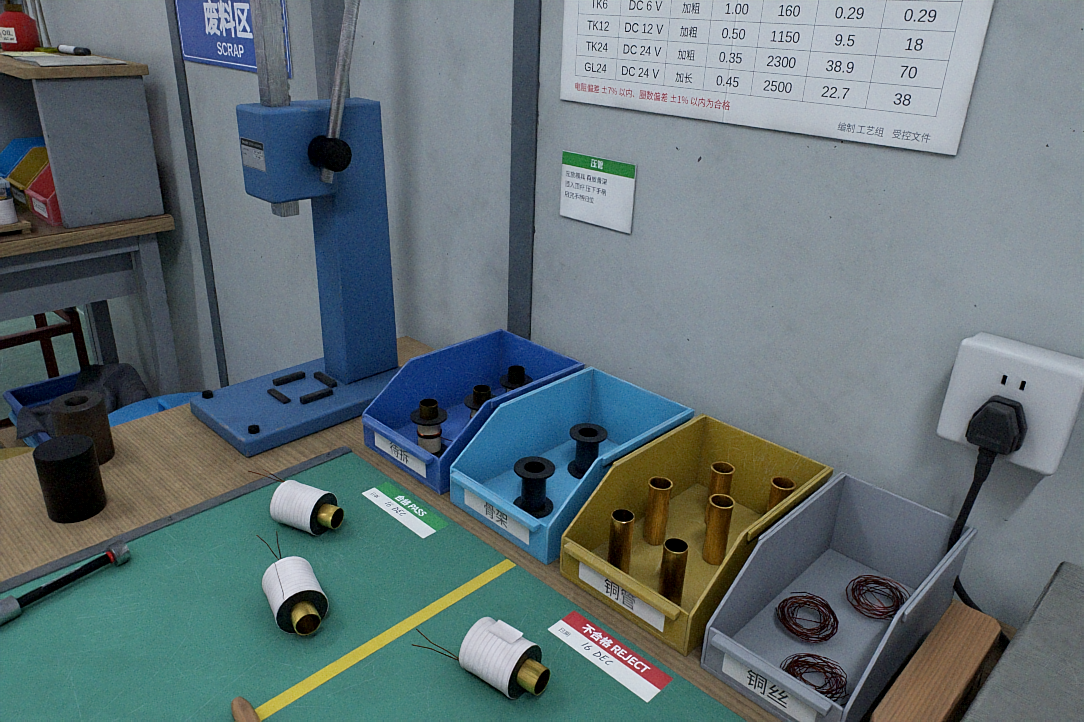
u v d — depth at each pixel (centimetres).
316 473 83.3
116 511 76.7
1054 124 57.0
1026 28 56.6
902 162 65.0
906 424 70.7
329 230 90.9
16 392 197.5
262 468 84.4
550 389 85.4
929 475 70.5
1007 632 65.6
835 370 74.1
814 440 77.7
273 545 72.3
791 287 75.0
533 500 77.0
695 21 74.3
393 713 55.8
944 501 70.1
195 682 57.8
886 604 67.5
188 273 179.4
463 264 108.8
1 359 282.6
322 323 98.0
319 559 70.7
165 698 56.4
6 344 203.9
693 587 68.6
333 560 70.7
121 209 163.1
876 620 65.7
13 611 62.3
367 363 99.2
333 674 58.8
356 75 114.4
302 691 57.3
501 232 101.6
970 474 67.9
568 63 86.2
